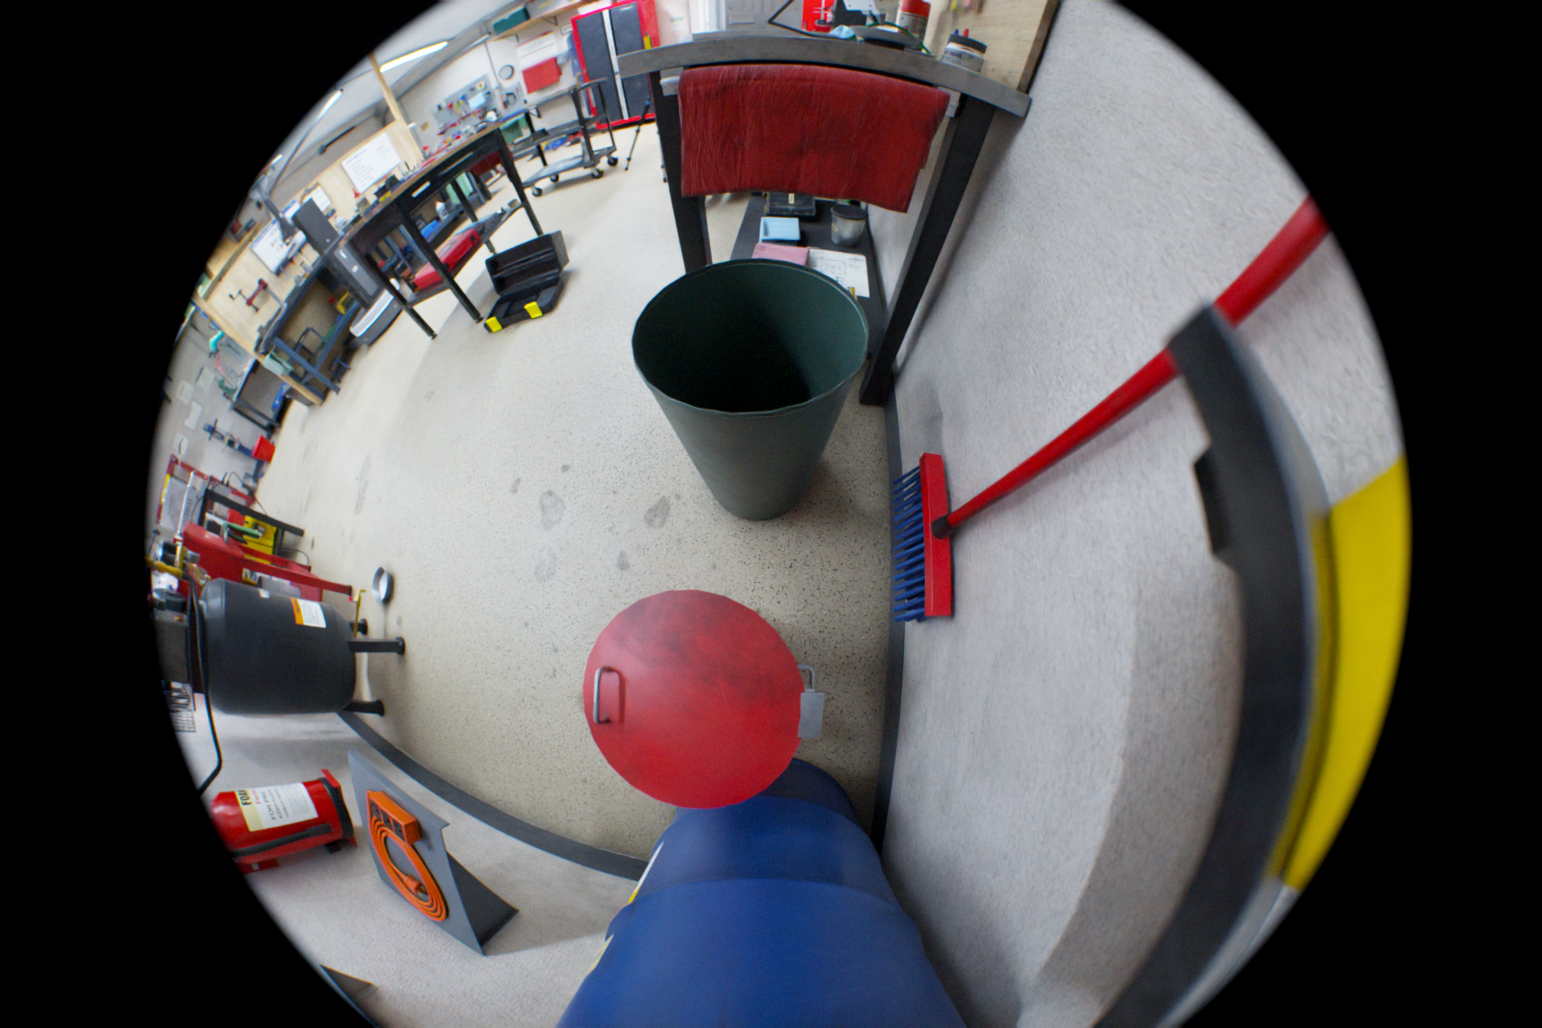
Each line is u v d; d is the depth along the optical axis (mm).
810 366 679
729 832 416
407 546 855
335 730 469
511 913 300
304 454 977
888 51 129
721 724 399
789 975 144
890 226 838
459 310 1183
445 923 165
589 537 884
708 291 521
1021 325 340
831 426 553
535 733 740
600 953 184
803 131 246
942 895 328
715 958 163
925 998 112
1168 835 83
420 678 742
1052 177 187
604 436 962
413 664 751
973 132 230
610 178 1569
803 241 984
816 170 303
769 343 670
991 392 435
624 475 930
